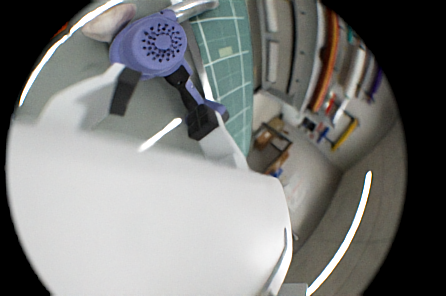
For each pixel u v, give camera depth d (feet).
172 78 0.427
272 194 0.204
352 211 3.041
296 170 8.282
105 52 0.257
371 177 2.323
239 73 0.831
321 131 7.074
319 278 2.001
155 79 0.552
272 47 2.692
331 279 1.405
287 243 0.203
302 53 3.851
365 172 3.122
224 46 0.571
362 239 1.259
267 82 4.507
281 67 5.214
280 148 9.434
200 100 0.624
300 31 2.487
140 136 0.755
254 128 8.572
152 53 0.245
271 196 0.195
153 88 0.586
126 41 0.167
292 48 4.145
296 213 6.981
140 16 0.197
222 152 0.232
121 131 0.633
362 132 3.241
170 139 0.954
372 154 2.648
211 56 0.597
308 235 5.956
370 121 2.164
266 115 8.405
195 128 0.224
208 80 0.738
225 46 0.574
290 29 2.773
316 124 3.293
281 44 3.663
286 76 6.243
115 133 0.611
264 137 8.571
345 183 5.386
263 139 8.528
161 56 0.272
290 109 4.009
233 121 1.273
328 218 5.161
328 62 1.415
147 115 0.687
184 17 0.245
